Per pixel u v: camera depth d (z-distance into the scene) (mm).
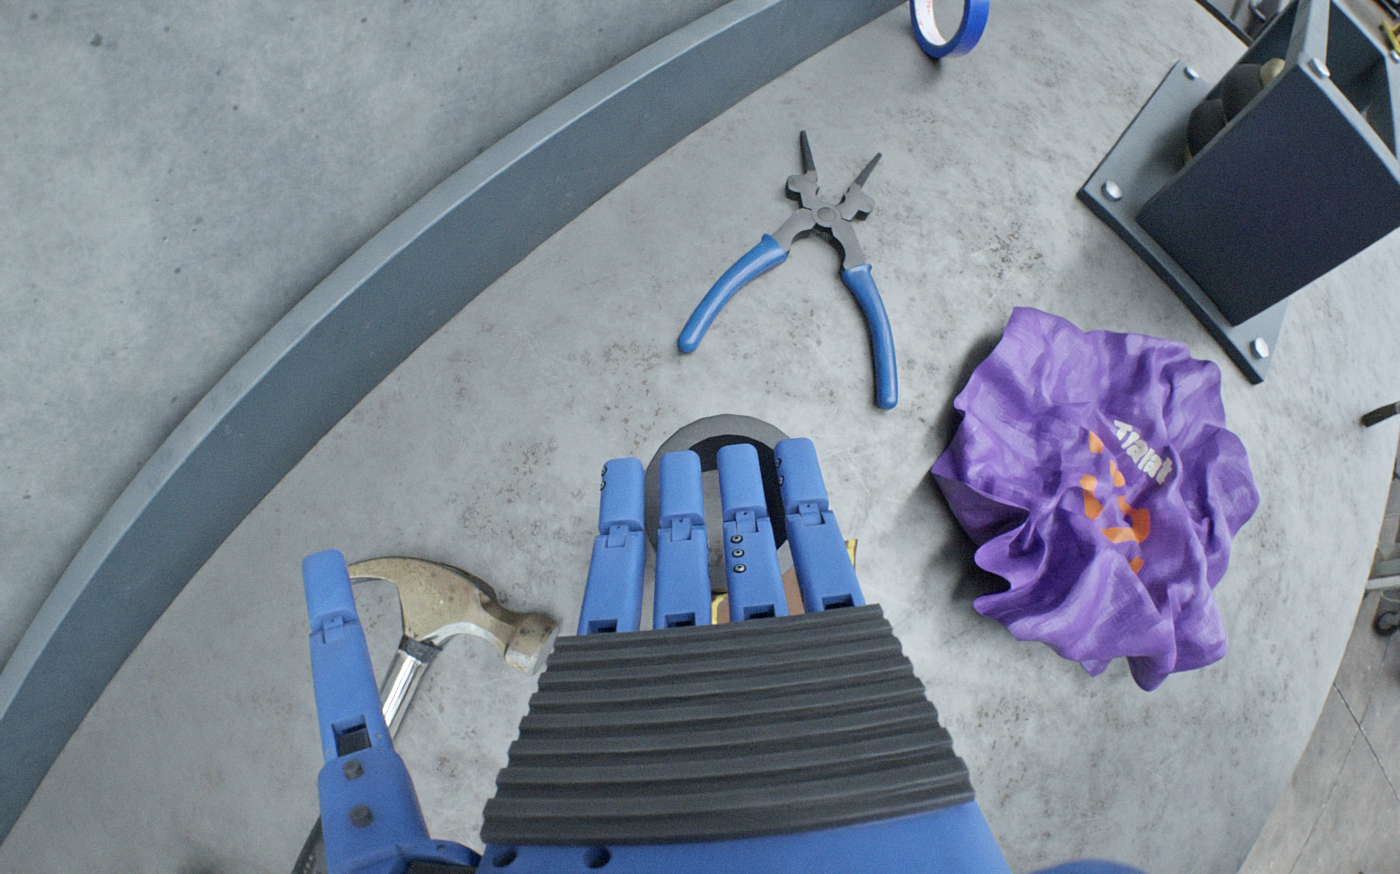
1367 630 1205
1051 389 326
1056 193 399
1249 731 293
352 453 316
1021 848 274
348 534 304
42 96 100
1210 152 295
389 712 260
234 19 142
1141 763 288
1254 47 362
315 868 228
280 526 302
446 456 319
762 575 156
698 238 365
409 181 274
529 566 306
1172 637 242
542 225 344
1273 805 276
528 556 308
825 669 103
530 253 356
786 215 374
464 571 297
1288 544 332
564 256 357
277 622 287
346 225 261
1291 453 354
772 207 375
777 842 70
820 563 157
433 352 336
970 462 309
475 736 280
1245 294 340
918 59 429
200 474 246
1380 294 422
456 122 268
